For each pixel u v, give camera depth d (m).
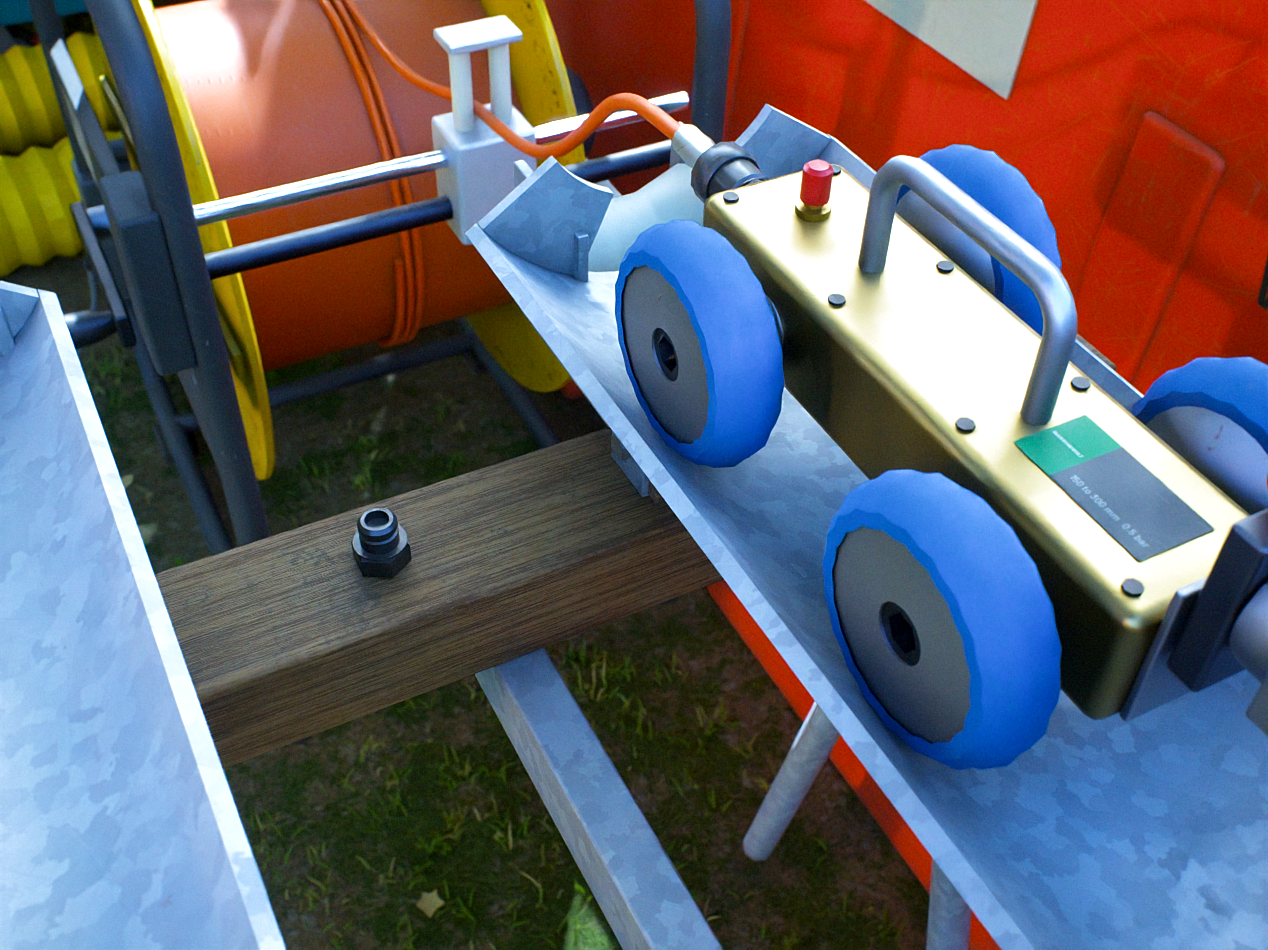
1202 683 0.381
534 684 0.576
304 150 1.104
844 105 1.115
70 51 1.986
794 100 1.176
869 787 1.217
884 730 0.435
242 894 0.347
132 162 1.412
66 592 0.446
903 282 0.495
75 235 1.781
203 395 0.922
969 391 0.451
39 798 0.401
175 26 1.120
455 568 0.555
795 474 0.564
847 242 0.513
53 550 0.460
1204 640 0.373
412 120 1.136
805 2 1.128
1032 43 0.913
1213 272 0.827
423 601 0.542
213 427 0.941
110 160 1.202
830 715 0.420
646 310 0.510
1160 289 0.860
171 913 0.362
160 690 0.398
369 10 1.157
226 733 0.527
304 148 1.104
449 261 1.201
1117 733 0.474
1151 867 0.436
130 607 0.422
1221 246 0.817
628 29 1.412
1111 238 0.885
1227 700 0.473
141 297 0.849
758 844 1.168
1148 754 0.467
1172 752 0.467
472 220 0.954
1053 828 0.439
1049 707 0.382
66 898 0.378
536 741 0.556
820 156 0.672
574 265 0.643
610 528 0.573
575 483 0.593
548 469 0.599
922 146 1.040
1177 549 0.400
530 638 0.579
